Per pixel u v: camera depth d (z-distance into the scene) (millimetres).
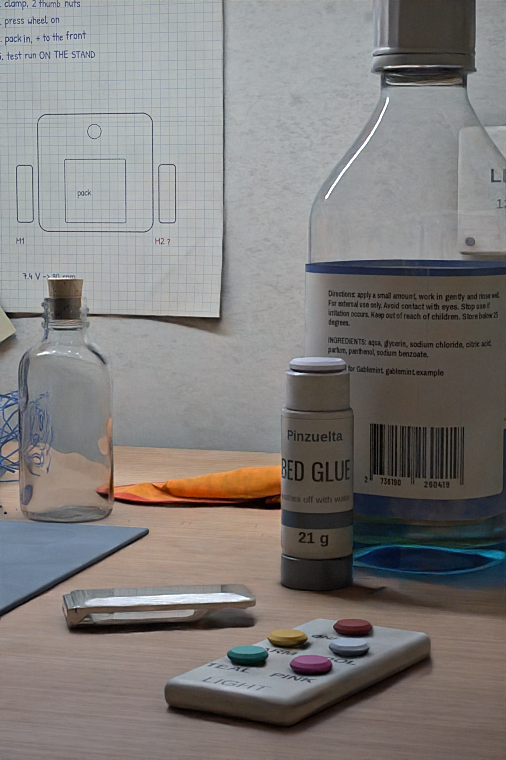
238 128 968
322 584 621
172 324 990
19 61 999
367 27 943
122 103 984
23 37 997
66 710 478
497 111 927
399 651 513
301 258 965
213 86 968
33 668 521
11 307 1014
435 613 589
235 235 975
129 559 676
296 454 619
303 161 960
